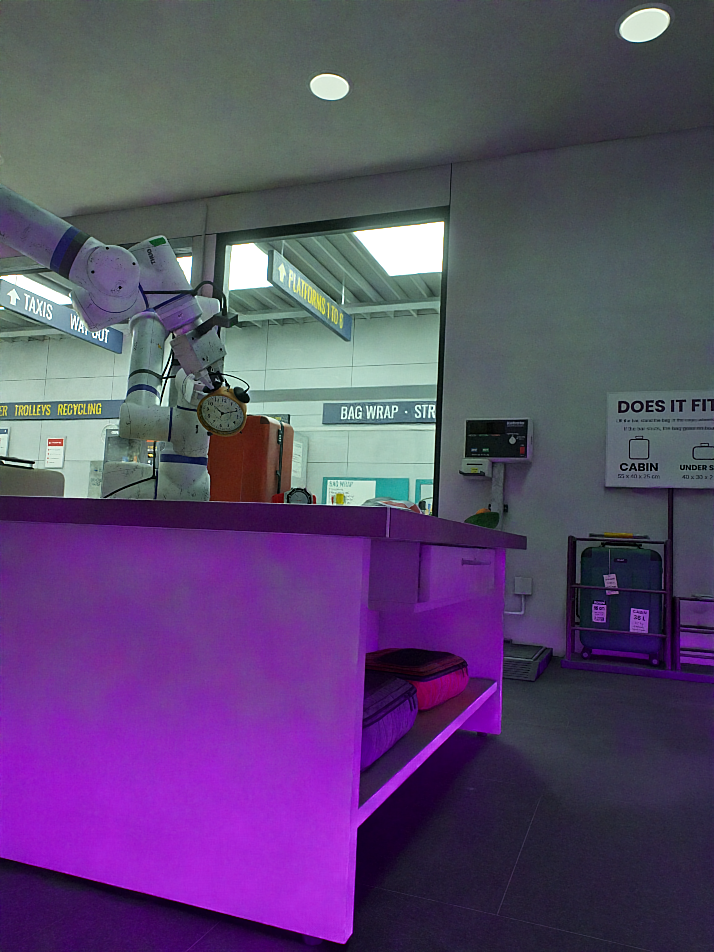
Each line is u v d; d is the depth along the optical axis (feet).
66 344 34.930
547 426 12.547
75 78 11.740
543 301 12.803
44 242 4.640
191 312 5.432
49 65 11.454
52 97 12.286
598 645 11.001
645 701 8.703
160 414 6.688
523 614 12.352
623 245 12.429
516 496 12.604
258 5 9.937
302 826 3.139
